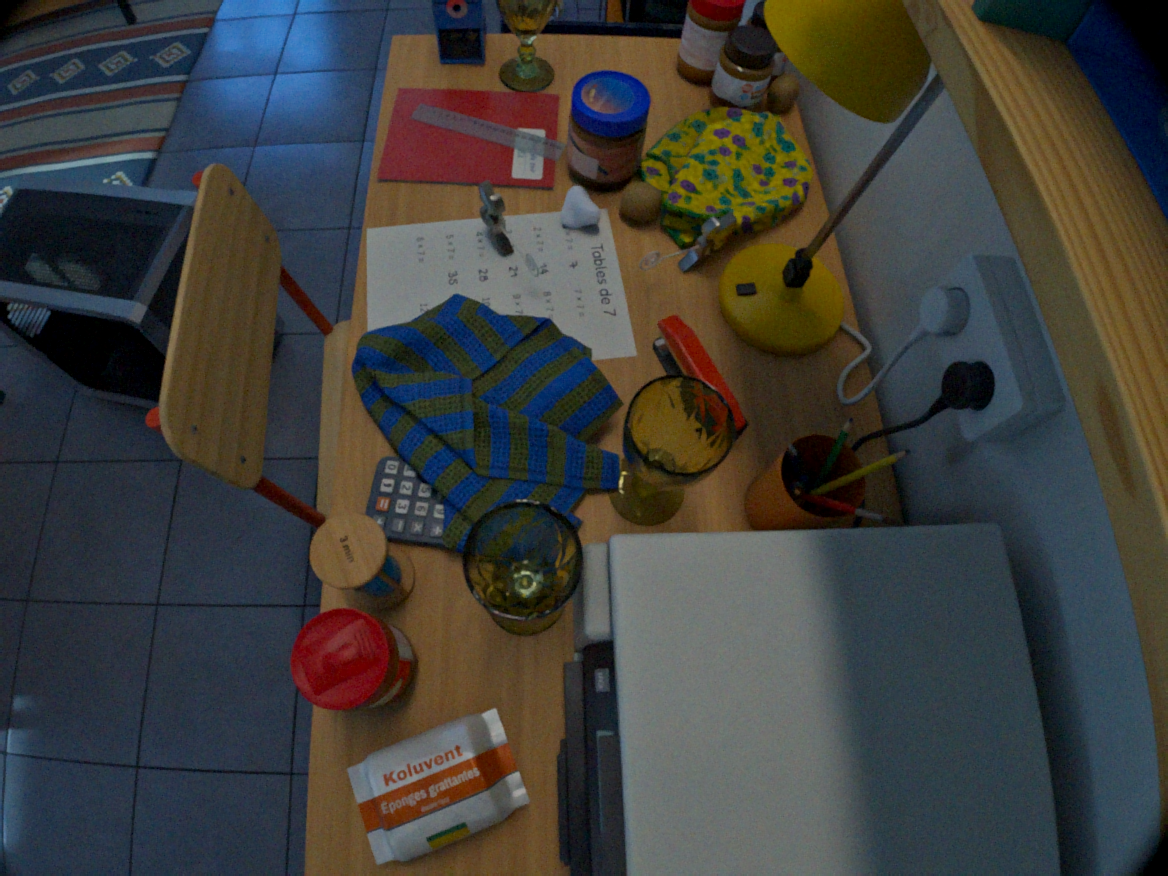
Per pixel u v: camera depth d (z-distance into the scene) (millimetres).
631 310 707
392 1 2020
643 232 749
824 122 801
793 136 826
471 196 757
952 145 546
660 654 408
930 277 596
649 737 389
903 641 418
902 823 374
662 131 814
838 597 427
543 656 566
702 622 417
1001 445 504
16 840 1064
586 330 693
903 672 410
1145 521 153
